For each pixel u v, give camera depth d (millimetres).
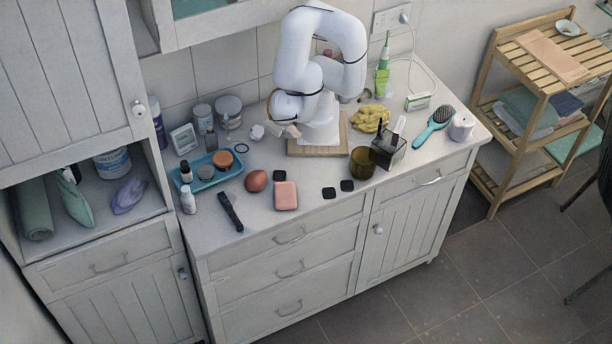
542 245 2561
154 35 1381
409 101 1831
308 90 1439
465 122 1756
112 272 1588
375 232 1915
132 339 1923
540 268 2486
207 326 2091
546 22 2360
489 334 2288
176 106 1742
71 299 1589
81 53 1061
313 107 1477
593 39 2252
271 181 1685
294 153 1735
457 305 2371
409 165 1732
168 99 1707
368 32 1899
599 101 2322
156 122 1657
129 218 1503
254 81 1820
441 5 1980
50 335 1564
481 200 2719
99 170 1555
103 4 1003
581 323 2316
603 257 2522
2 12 928
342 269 2084
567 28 2267
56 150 1193
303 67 1413
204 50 1638
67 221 1493
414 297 2394
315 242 1826
